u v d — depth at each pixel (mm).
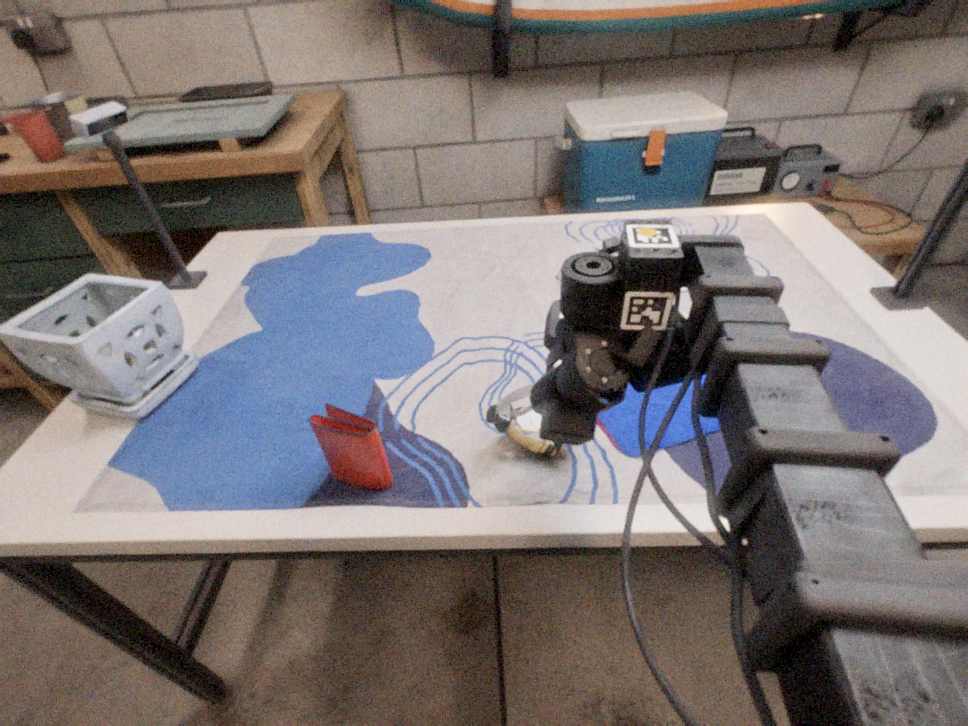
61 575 730
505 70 1633
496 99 1694
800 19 1574
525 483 614
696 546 600
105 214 1306
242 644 1185
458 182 1881
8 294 1425
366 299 953
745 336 257
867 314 825
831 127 1800
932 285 2104
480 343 829
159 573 1335
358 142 1770
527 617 1191
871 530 169
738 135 1806
